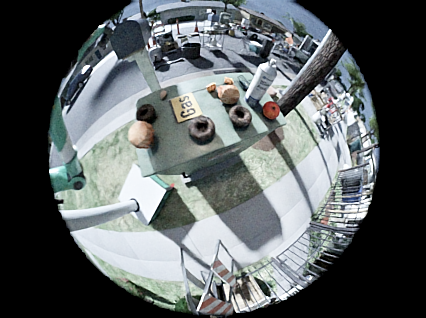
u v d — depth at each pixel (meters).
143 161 0.283
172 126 0.324
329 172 1.322
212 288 0.464
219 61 1.854
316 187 1.200
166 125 0.324
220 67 1.768
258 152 1.296
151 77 0.580
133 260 0.565
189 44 1.635
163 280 0.498
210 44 1.797
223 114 0.353
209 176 1.163
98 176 0.942
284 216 1.047
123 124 1.227
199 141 0.318
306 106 1.762
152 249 0.764
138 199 0.741
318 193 1.168
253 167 1.234
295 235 0.930
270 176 1.213
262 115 0.370
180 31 3.050
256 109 0.375
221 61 1.861
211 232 0.956
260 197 1.118
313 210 1.066
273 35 1.782
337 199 1.113
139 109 0.286
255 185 1.172
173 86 0.378
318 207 1.091
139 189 0.771
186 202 1.055
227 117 0.351
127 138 1.189
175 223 0.958
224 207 1.068
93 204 0.727
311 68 0.372
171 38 1.699
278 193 1.144
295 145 1.396
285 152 1.338
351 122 2.172
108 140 1.106
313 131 1.539
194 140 0.317
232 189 1.136
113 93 1.431
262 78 0.243
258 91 0.295
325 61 0.199
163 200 0.884
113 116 1.271
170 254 0.783
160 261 0.701
